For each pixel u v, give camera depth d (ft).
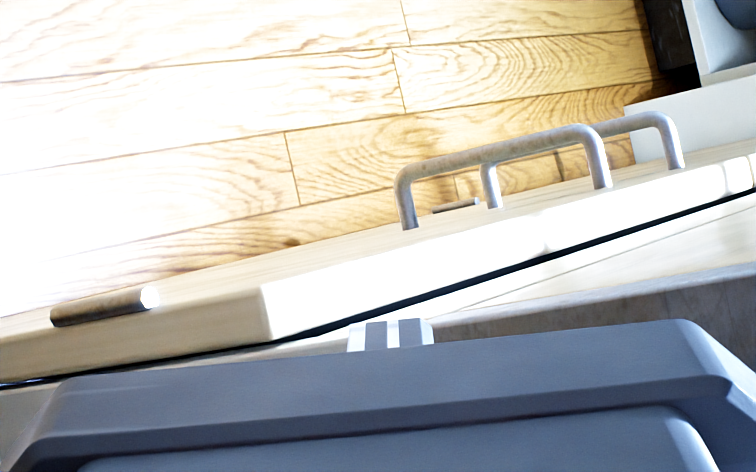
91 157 4.106
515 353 0.656
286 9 4.891
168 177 4.334
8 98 3.901
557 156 6.122
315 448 0.598
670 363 0.625
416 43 5.452
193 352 1.572
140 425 0.618
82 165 4.075
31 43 3.995
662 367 0.622
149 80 4.335
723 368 0.623
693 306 1.199
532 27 6.141
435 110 5.476
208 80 4.537
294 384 0.647
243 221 4.558
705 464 0.552
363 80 5.159
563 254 4.268
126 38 4.287
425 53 5.487
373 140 5.147
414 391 0.625
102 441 0.611
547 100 6.135
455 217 2.964
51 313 1.692
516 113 5.923
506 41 5.957
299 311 1.534
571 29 6.405
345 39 5.117
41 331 1.719
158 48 4.386
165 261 4.268
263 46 4.768
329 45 5.041
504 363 0.646
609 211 2.091
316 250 2.803
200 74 4.513
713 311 1.188
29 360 1.737
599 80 6.528
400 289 1.676
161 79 4.376
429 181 5.370
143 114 4.294
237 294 1.516
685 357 0.629
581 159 6.277
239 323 1.517
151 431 0.612
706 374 0.609
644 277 1.327
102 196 4.116
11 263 3.821
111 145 4.174
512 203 3.097
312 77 4.940
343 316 1.593
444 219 3.027
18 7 3.977
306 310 1.543
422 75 5.448
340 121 5.020
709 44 6.699
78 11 4.153
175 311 1.572
